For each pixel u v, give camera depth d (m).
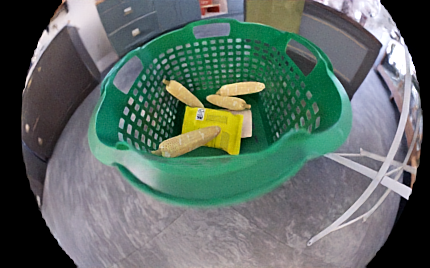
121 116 0.184
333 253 0.123
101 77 0.954
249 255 0.212
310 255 0.162
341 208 0.226
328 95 0.135
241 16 1.727
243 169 0.074
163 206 0.308
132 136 0.206
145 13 0.784
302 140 0.082
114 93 0.166
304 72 0.550
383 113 0.398
